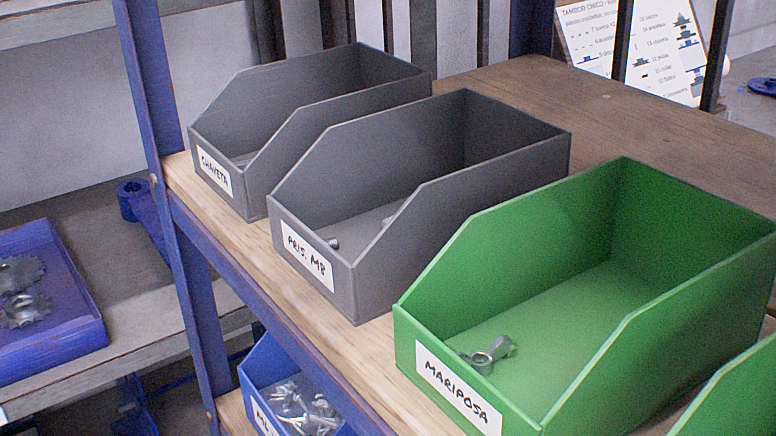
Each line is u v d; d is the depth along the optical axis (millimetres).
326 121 529
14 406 761
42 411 1301
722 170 566
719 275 330
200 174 592
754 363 283
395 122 509
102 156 1178
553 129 469
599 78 749
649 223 425
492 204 444
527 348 393
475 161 550
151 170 634
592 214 432
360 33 1356
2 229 1062
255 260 489
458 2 1453
